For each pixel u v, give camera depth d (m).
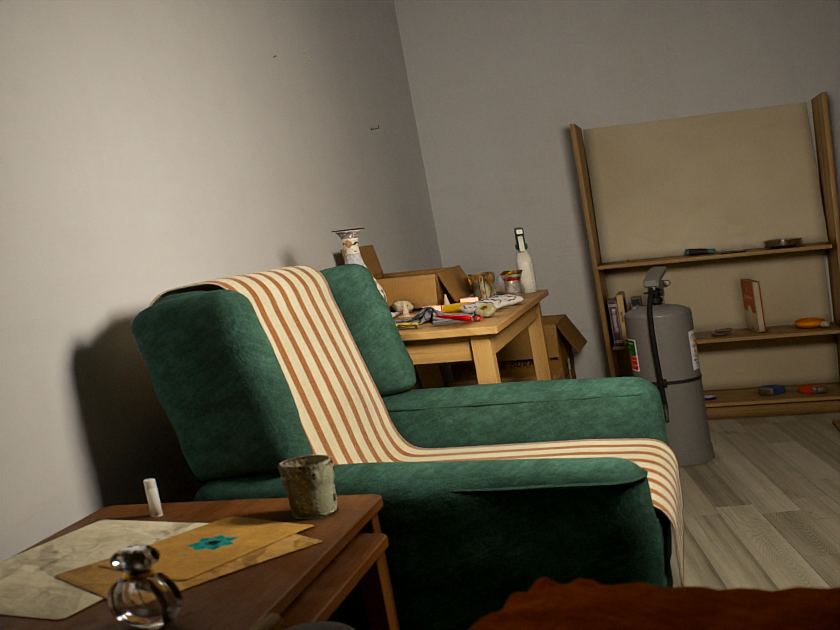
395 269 3.481
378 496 1.461
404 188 3.750
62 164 1.676
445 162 4.072
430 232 4.036
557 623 0.709
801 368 3.884
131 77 1.935
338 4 3.288
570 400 2.086
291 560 1.214
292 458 1.422
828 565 2.215
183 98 2.132
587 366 4.096
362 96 3.399
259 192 2.447
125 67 1.919
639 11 3.812
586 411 2.081
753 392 3.842
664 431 2.093
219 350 1.534
